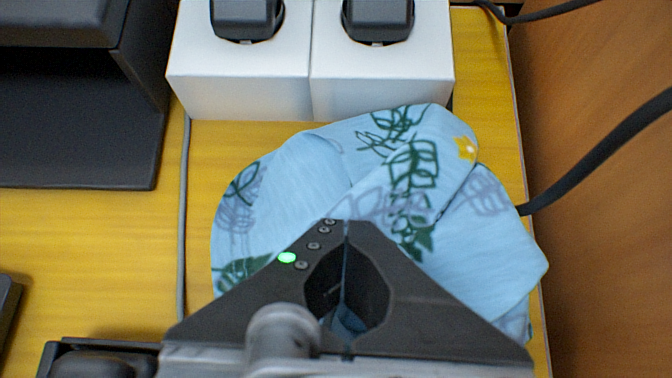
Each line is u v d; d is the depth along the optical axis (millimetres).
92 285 244
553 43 257
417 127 247
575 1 183
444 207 231
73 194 264
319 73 236
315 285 144
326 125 261
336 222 172
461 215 208
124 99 277
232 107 266
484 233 206
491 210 206
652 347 170
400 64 237
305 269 138
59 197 263
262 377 81
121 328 236
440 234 207
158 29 263
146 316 238
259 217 241
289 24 248
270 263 140
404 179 209
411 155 209
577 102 229
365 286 152
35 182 258
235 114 273
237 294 123
